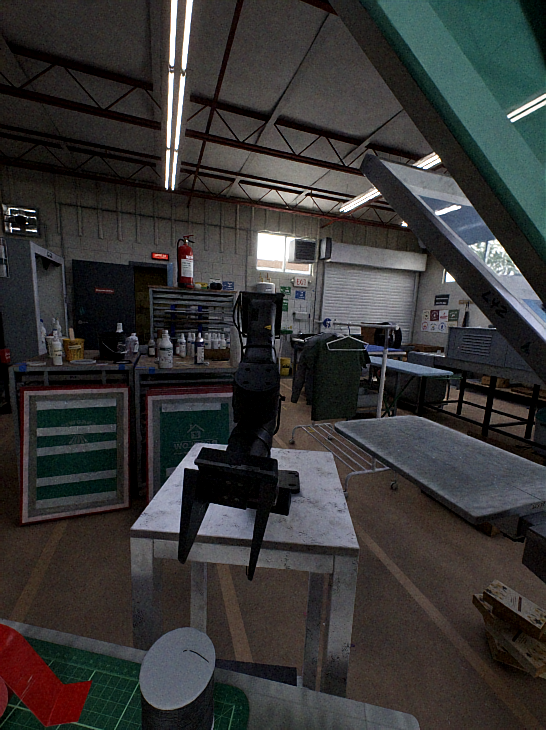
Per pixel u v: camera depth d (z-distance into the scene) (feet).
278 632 4.191
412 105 0.950
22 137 13.954
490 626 4.056
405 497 7.501
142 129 12.547
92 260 17.860
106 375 6.823
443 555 5.704
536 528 2.152
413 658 3.956
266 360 1.748
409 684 3.676
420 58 0.816
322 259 22.186
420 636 4.231
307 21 7.701
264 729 0.950
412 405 15.680
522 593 4.991
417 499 7.442
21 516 5.966
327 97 10.233
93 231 17.647
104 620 4.255
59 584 4.772
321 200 19.445
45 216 16.828
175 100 8.959
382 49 0.911
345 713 0.997
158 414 6.239
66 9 7.707
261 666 2.832
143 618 1.749
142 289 32.946
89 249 17.724
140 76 9.946
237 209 19.913
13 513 6.331
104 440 6.503
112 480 6.508
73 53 9.167
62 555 5.321
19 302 11.805
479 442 3.301
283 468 2.382
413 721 0.986
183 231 19.167
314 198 19.213
